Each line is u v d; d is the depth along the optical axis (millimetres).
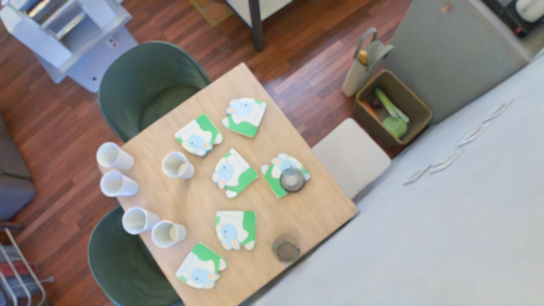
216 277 1052
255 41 1956
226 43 2068
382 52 1468
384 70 1789
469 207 434
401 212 706
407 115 1931
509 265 252
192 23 2099
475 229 362
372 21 2099
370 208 1057
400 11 2117
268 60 2043
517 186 366
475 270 288
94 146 1939
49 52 1503
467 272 296
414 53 1610
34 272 1711
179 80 1481
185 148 1142
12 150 1807
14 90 2022
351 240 835
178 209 1120
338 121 1964
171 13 2117
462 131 1008
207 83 1401
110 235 1204
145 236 1102
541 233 250
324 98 1993
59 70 1616
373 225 801
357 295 464
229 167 1123
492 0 1072
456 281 298
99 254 1126
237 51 2056
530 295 201
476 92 1417
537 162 373
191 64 1343
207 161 1152
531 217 285
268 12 1846
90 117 1976
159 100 1497
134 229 1011
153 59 1317
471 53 1289
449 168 721
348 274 591
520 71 1102
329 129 1955
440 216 495
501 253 277
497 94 1085
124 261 1225
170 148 1162
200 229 1107
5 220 1740
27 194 1731
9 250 1709
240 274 1078
